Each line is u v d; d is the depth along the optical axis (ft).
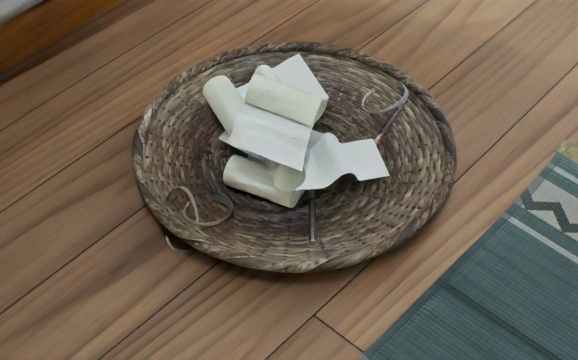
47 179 3.792
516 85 4.181
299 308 3.271
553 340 3.112
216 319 3.243
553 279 3.314
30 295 3.334
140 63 4.369
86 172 3.818
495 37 4.464
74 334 3.201
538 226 3.511
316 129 3.969
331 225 3.527
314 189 3.605
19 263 3.451
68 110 4.123
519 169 3.770
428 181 3.594
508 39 4.450
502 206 3.616
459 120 4.006
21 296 3.331
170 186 3.621
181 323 3.232
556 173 3.726
